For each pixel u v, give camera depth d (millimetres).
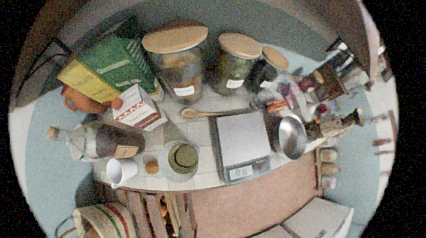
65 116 166
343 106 612
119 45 118
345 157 523
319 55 261
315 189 852
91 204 176
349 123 118
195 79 257
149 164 264
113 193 260
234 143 294
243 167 277
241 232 767
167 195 472
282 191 946
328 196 627
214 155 318
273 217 812
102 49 108
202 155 317
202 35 141
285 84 427
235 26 226
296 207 815
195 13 181
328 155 788
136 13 137
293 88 403
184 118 344
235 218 857
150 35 146
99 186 250
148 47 131
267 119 363
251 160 285
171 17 181
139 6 123
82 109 222
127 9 116
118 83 221
